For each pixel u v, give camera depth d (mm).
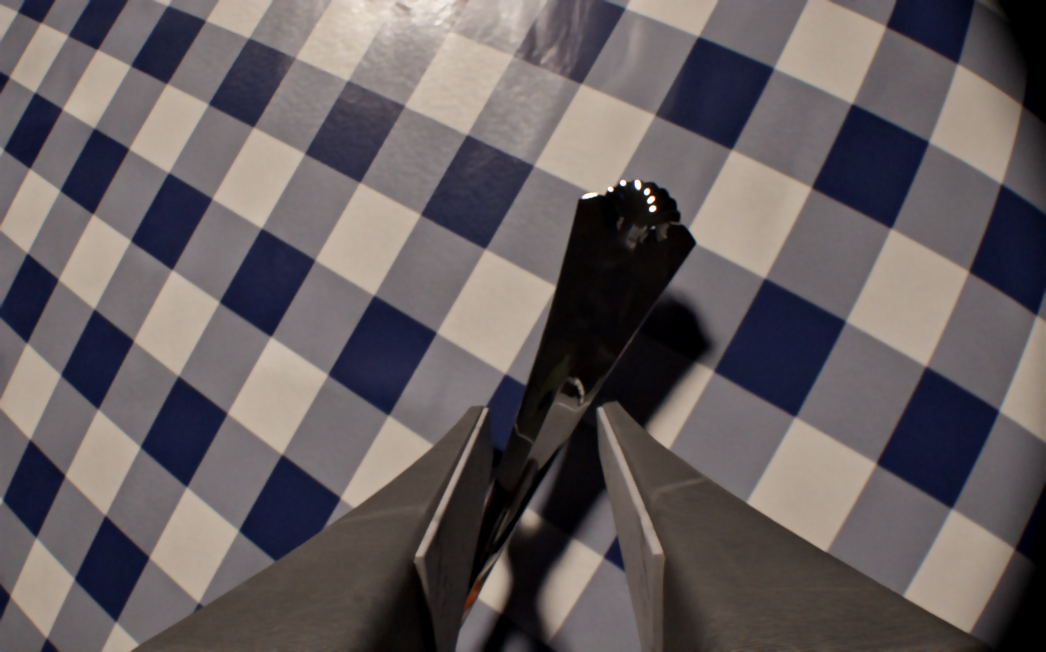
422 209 152
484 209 148
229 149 171
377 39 163
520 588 133
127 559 162
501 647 132
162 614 157
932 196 120
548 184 144
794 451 122
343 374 152
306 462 151
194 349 165
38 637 168
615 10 146
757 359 126
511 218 146
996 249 115
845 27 130
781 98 132
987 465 110
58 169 190
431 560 65
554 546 132
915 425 116
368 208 156
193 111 177
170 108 180
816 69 131
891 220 122
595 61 145
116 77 189
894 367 118
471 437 108
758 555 51
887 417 117
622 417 109
